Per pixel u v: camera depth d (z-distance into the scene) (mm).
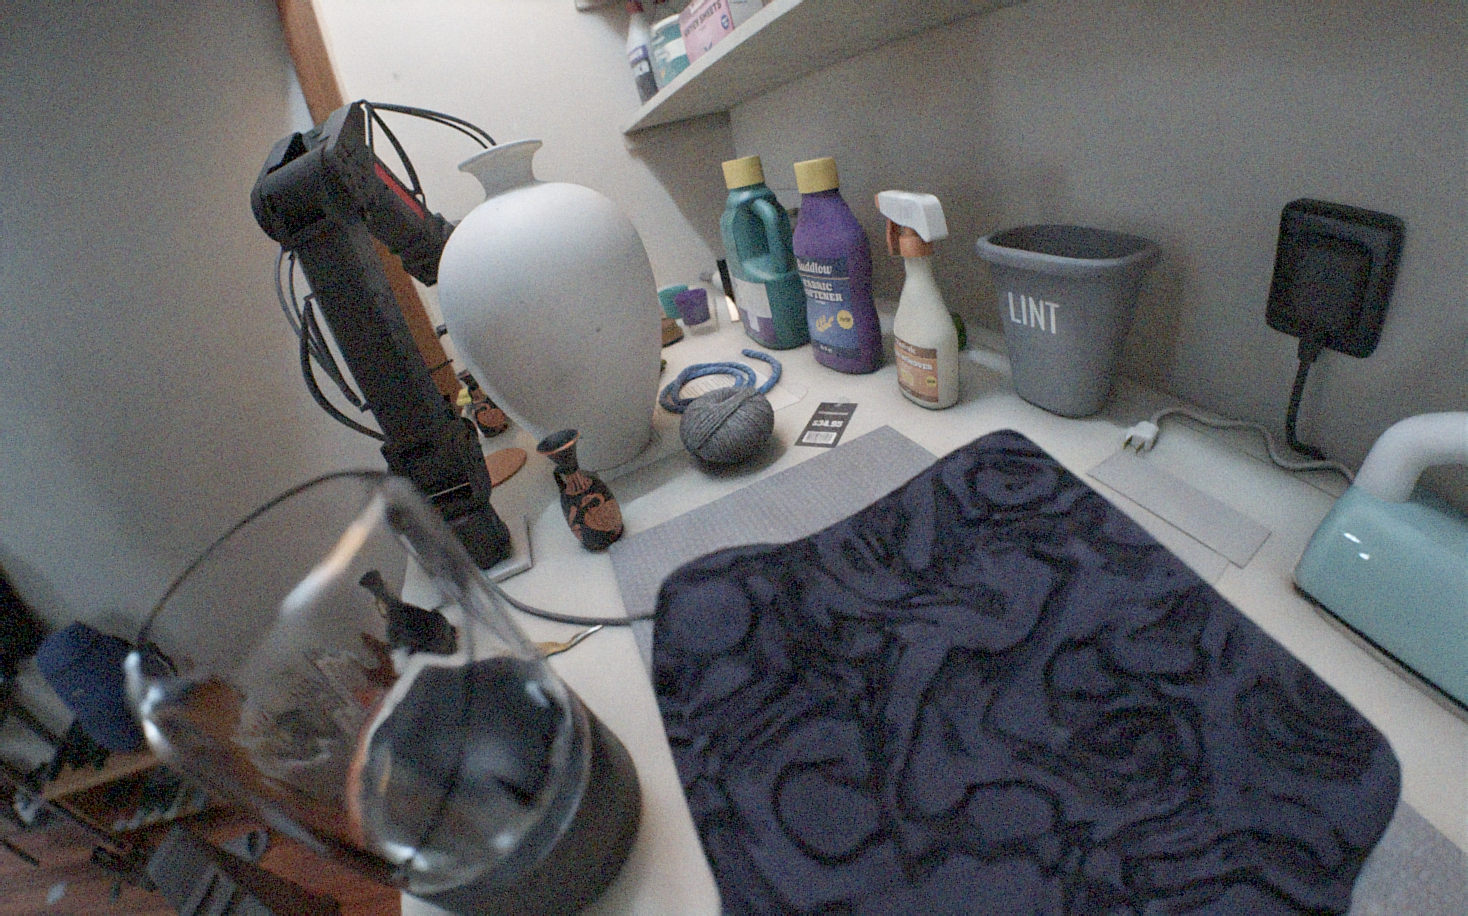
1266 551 250
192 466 926
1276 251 269
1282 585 226
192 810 939
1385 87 151
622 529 459
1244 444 338
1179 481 330
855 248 535
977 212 619
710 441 474
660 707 273
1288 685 132
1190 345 414
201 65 600
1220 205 325
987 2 392
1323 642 184
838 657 234
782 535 399
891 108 662
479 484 420
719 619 229
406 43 789
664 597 246
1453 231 147
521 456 641
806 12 388
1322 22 167
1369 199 200
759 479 484
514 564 439
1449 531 131
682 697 210
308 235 293
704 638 224
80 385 705
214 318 839
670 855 213
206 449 932
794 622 236
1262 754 128
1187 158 334
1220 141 297
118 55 483
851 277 553
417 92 849
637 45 885
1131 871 135
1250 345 350
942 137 607
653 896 195
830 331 612
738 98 935
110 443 791
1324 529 194
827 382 625
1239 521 277
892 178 742
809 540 317
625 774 237
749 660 218
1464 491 179
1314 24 173
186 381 853
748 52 523
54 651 658
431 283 574
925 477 303
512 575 440
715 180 1203
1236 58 245
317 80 696
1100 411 438
